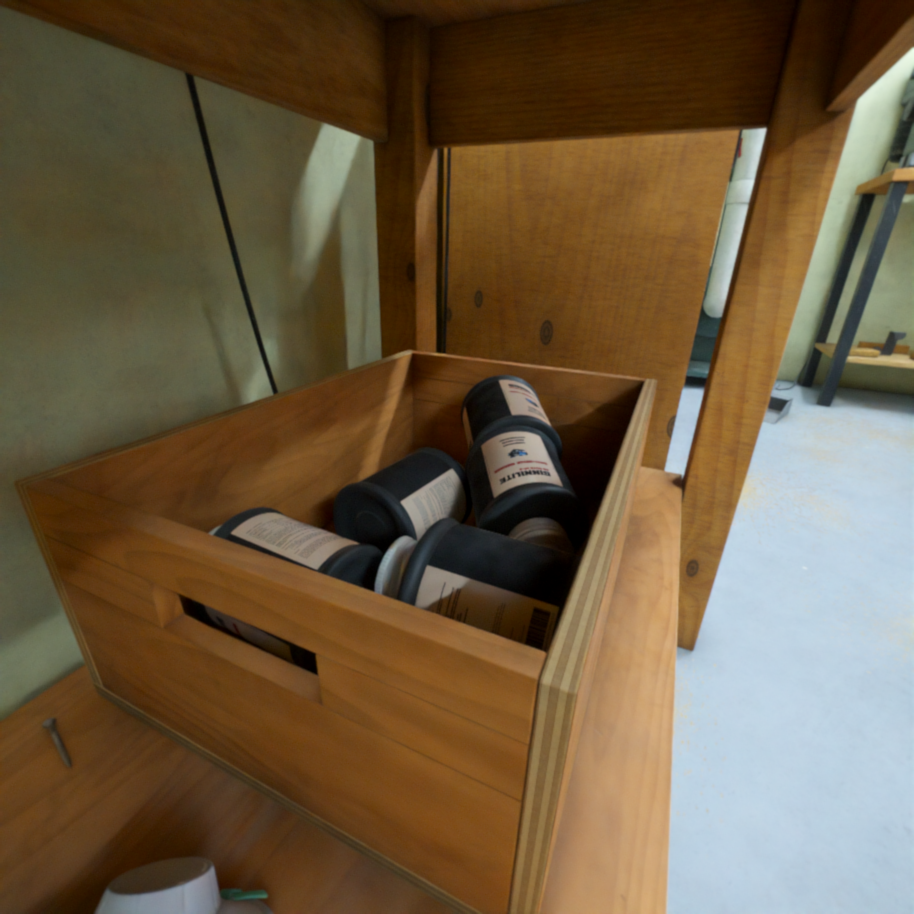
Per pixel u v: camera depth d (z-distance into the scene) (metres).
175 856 0.229
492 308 0.923
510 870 0.182
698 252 0.750
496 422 0.425
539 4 0.511
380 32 0.549
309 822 0.243
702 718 0.582
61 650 0.472
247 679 0.216
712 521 0.601
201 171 0.512
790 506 1.092
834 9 0.402
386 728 0.183
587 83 0.525
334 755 0.207
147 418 0.509
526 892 0.183
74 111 0.400
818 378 2.189
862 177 1.888
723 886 0.425
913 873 0.437
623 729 0.298
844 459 1.361
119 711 0.300
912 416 1.766
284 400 0.401
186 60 0.358
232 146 0.540
